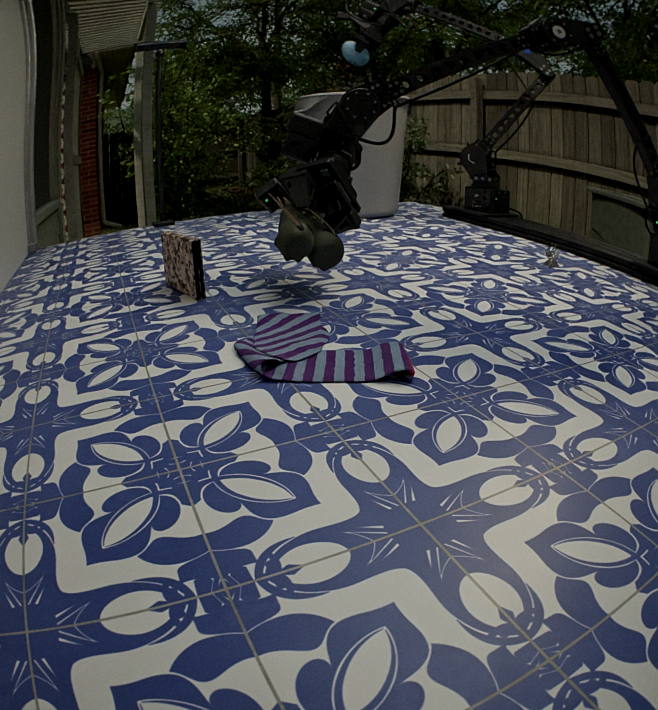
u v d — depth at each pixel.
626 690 0.175
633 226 1.693
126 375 0.486
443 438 0.382
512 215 1.299
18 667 0.186
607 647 0.204
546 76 1.046
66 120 2.667
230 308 0.661
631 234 1.720
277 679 0.205
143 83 2.786
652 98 2.376
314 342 0.537
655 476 0.326
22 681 0.179
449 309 0.652
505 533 0.289
